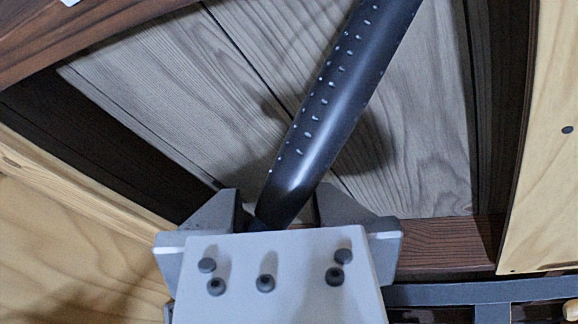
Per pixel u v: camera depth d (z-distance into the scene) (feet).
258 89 1.261
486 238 1.963
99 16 0.606
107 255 1.589
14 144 0.969
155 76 1.246
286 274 0.397
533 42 0.499
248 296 0.376
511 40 0.917
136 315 1.687
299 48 1.067
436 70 1.074
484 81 1.082
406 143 1.459
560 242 1.255
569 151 0.703
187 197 2.287
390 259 0.524
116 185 2.265
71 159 1.986
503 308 1.876
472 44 0.960
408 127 1.359
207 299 0.374
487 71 1.041
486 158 1.485
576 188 0.849
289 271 0.400
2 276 1.114
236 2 0.936
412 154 1.529
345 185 1.895
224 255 0.421
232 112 1.401
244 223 2.622
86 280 1.464
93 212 1.415
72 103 1.448
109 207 1.314
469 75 1.070
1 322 1.074
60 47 0.685
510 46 0.937
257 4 0.936
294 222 2.475
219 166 1.834
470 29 0.916
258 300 0.372
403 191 1.862
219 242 0.437
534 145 0.703
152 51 1.132
